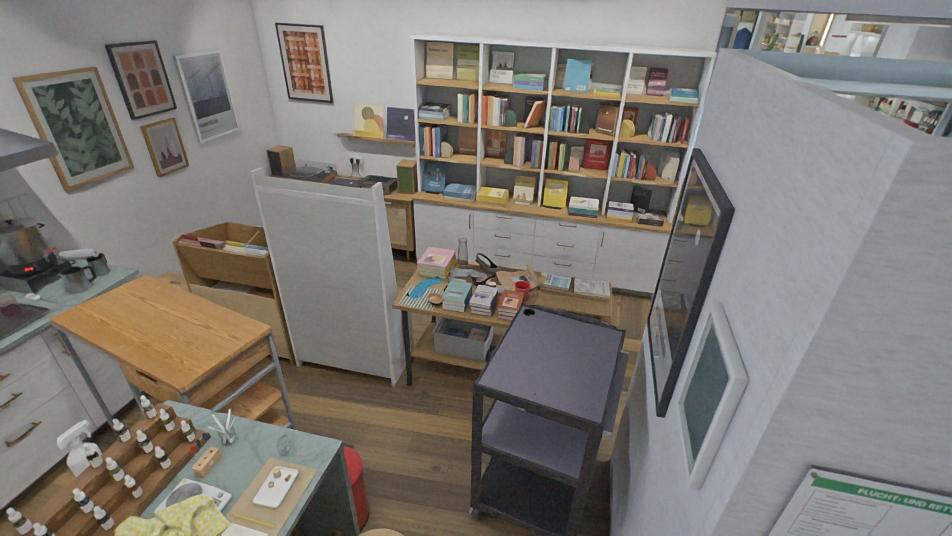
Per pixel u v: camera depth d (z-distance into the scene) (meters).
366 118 4.634
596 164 4.249
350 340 3.239
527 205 4.413
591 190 4.487
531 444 2.200
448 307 2.938
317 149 4.974
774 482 0.963
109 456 1.626
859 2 2.876
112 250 3.397
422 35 3.858
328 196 2.669
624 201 4.466
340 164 5.001
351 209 2.688
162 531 1.498
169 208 3.815
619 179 4.086
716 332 1.200
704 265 1.374
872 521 0.930
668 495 1.494
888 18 3.349
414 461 2.853
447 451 2.923
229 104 4.248
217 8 3.988
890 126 0.682
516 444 2.197
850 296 0.731
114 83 3.234
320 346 3.342
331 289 3.039
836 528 0.963
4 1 2.583
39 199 2.892
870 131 0.704
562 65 3.963
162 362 2.145
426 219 4.580
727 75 1.547
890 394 0.800
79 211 3.133
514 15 3.900
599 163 4.240
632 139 3.900
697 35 3.672
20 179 2.779
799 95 0.971
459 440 2.998
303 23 4.339
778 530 1.006
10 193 2.741
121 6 3.204
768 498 0.990
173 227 3.880
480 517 2.565
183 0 3.660
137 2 3.308
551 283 3.213
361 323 3.131
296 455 1.820
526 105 4.201
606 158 4.211
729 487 1.026
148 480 1.671
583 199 4.324
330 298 3.081
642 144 4.166
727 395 1.039
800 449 0.905
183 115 3.815
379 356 3.252
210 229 3.456
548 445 2.199
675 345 1.607
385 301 2.982
